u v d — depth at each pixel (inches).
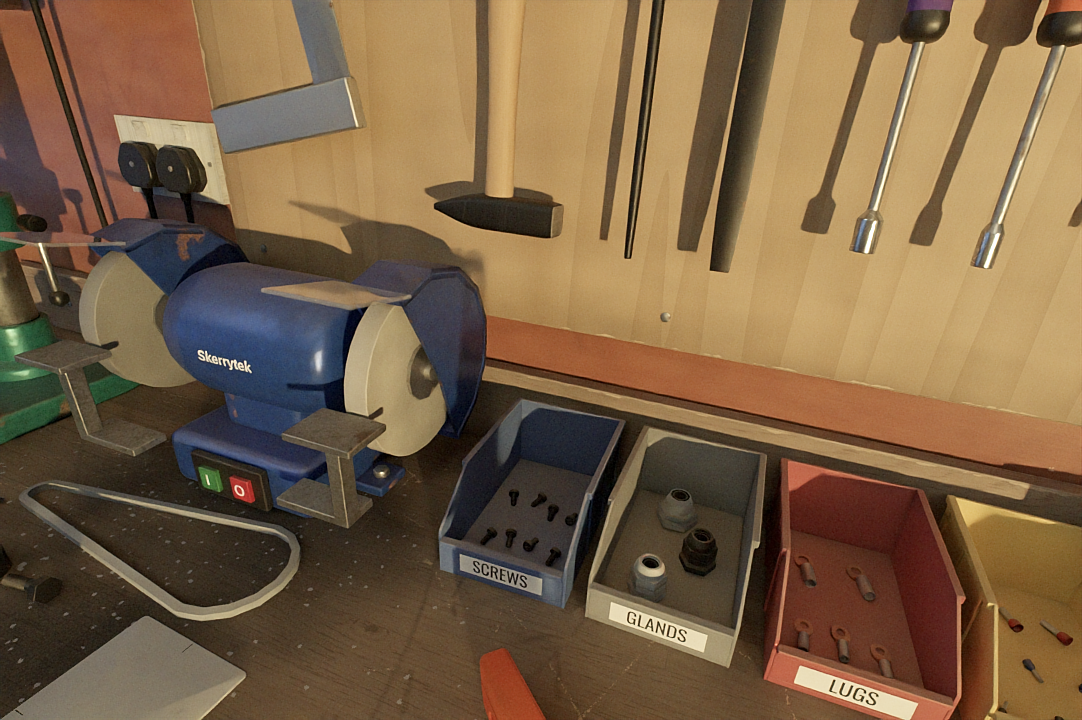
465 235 20.62
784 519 16.16
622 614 15.61
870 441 19.28
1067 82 13.43
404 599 16.39
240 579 16.70
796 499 19.42
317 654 14.63
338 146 21.03
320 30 18.26
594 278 19.52
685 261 18.21
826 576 17.99
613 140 17.54
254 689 13.69
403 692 13.84
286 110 19.56
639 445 19.27
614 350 21.64
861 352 17.41
